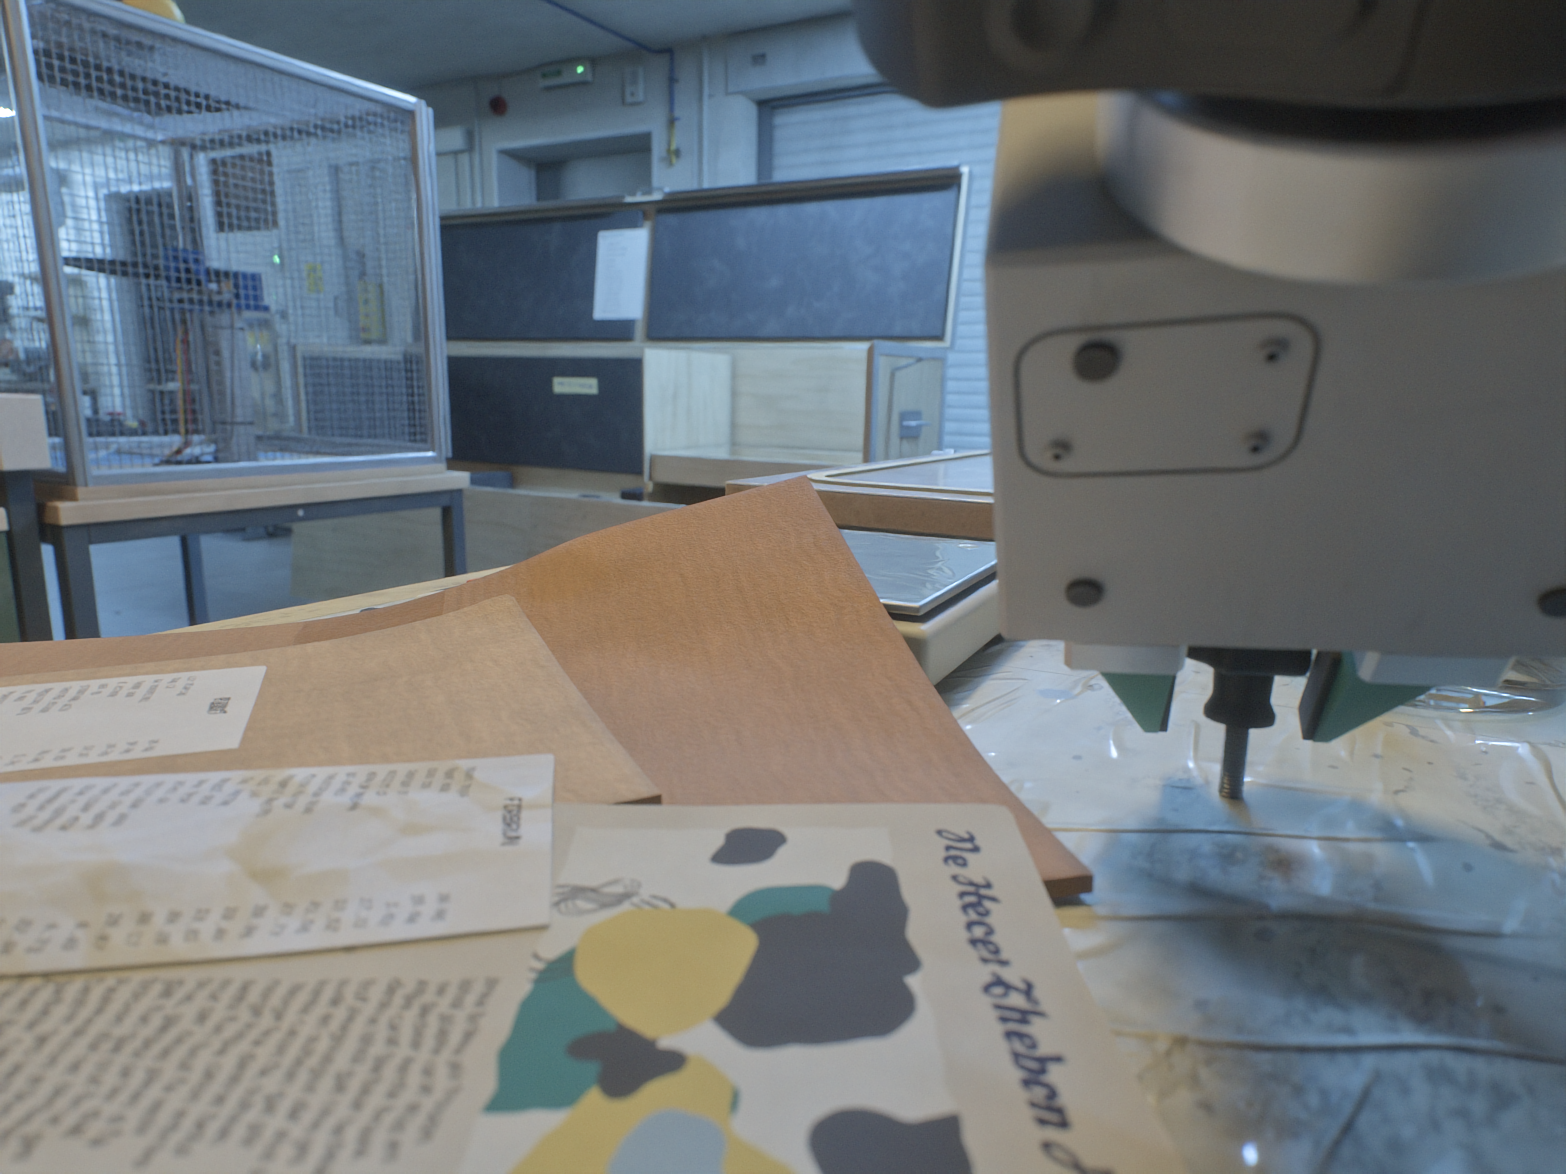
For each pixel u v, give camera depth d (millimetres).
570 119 4734
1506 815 231
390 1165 121
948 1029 146
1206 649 226
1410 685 200
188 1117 128
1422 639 174
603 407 3601
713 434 3278
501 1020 145
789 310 3237
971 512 484
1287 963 169
